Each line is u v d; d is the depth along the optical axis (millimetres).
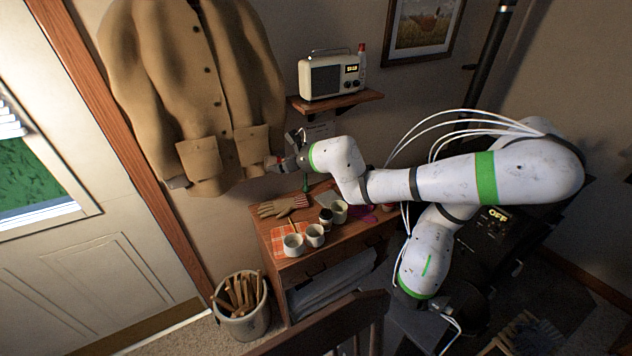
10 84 649
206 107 809
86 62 683
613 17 1232
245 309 1306
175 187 919
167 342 1426
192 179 909
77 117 752
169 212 1053
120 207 960
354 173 685
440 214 805
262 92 887
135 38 648
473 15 1318
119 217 979
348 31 1024
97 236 977
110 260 1050
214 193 980
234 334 1352
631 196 1361
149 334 1427
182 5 641
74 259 972
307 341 486
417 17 1140
